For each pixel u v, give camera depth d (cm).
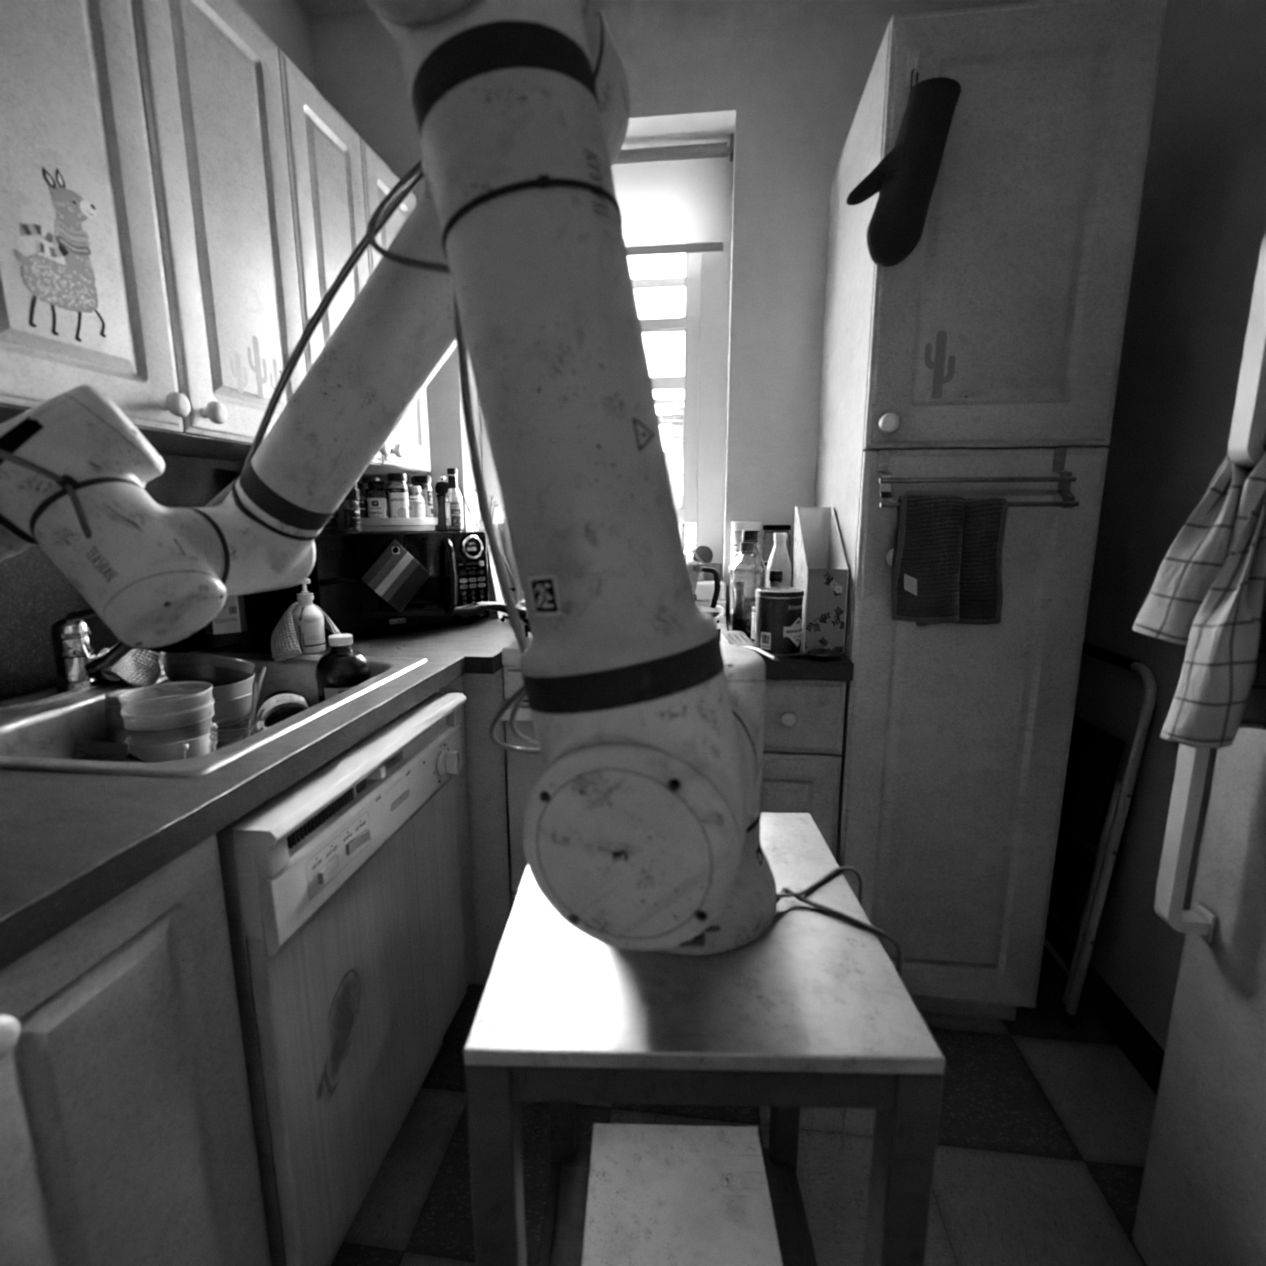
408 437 179.3
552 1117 99.7
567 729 45.2
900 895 145.3
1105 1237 109.6
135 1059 62.4
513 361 42.6
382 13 40.6
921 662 135.4
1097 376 121.8
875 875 145.5
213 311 108.4
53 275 81.9
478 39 39.6
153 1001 64.3
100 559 57.7
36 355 80.4
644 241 195.7
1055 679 132.7
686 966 61.5
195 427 105.2
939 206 120.0
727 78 173.4
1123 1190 117.3
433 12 39.3
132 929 61.7
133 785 72.6
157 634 61.4
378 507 163.8
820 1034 53.5
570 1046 52.3
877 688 137.5
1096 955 159.3
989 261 120.5
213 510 69.4
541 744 48.7
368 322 61.9
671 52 174.0
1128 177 115.4
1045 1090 137.7
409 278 60.1
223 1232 75.2
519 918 68.9
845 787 142.7
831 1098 52.2
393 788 105.4
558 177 41.1
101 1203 59.1
